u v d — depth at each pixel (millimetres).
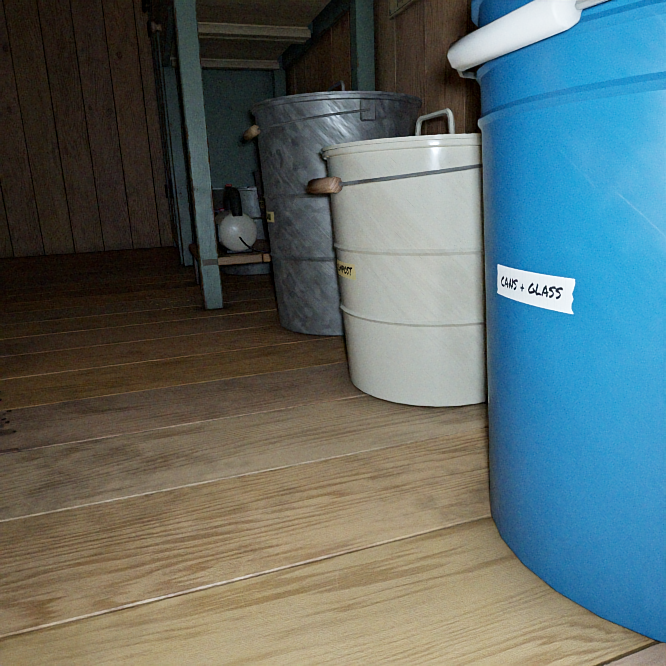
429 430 576
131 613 336
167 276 1761
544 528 336
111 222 2701
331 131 851
